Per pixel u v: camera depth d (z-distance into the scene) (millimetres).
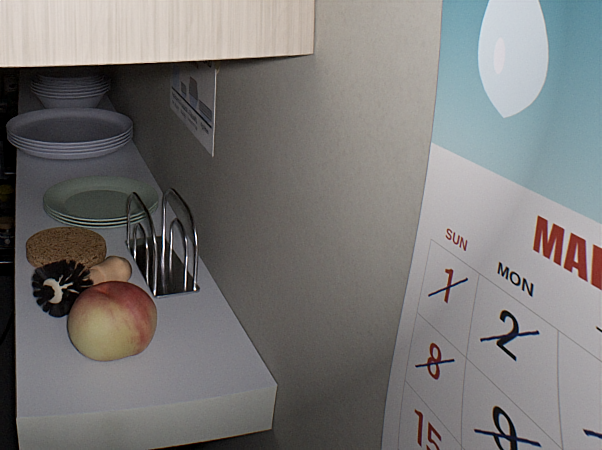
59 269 582
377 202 326
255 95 538
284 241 461
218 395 439
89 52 396
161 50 403
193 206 747
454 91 256
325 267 386
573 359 183
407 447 269
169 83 877
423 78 287
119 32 398
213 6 406
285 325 444
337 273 367
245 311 542
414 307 271
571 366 184
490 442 219
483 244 225
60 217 785
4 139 2626
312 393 383
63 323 562
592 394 179
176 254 711
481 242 227
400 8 310
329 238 384
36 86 1359
